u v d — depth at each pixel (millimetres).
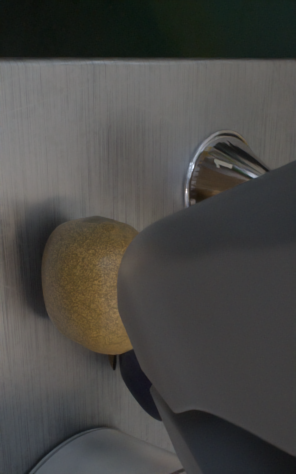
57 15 583
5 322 216
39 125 206
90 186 230
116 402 271
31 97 201
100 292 190
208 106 269
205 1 451
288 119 318
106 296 191
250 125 295
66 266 193
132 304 72
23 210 210
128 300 75
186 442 78
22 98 199
